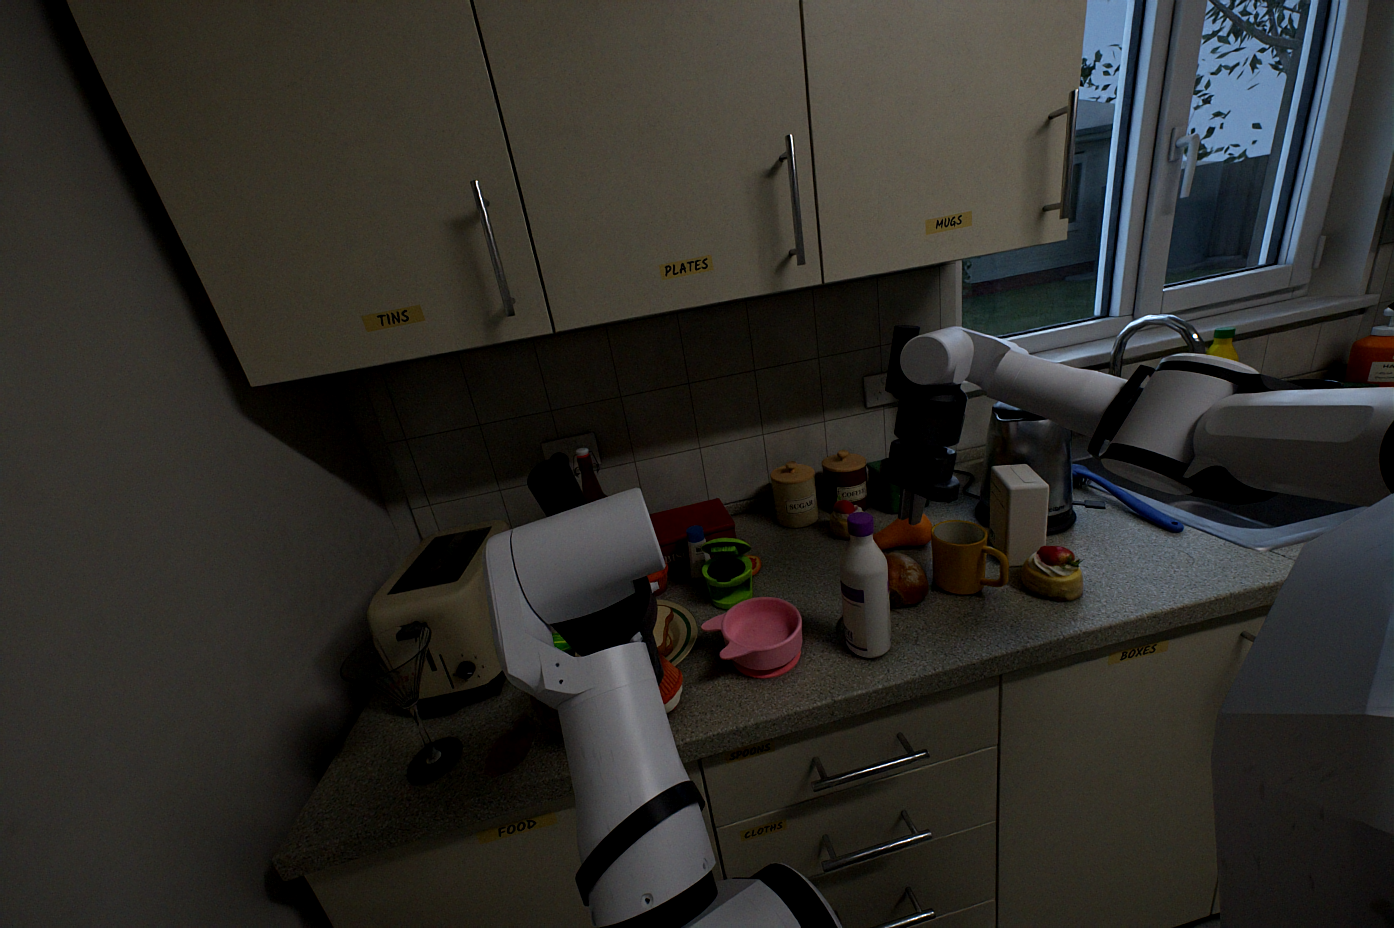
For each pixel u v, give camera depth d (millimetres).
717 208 740
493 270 714
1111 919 961
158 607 576
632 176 709
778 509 1121
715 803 715
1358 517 264
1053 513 923
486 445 1081
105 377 573
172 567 600
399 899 668
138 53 592
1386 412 360
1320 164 1307
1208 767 877
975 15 724
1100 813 866
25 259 525
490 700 769
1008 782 806
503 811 629
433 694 752
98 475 545
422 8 620
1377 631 178
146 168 622
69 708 481
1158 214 1273
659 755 298
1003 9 728
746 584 926
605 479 1147
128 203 649
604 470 1141
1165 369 531
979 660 691
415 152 659
